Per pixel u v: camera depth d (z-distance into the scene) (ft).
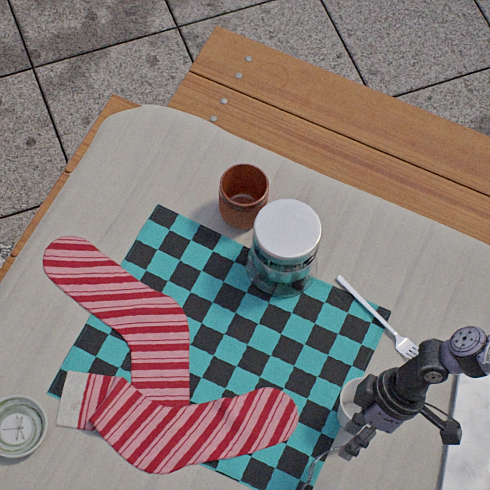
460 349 4.269
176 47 9.452
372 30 9.612
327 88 7.427
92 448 5.258
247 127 7.263
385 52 9.510
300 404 5.393
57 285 5.626
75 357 5.461
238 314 5.598
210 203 5.886
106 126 6.070
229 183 5.760
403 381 4.485
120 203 5.865
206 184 5.934
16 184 8.789
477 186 7.122
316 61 9.439
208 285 5.666
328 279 5.708
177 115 6.112
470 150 7.244
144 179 5.938
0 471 5.184
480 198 7.082
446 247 5.784
